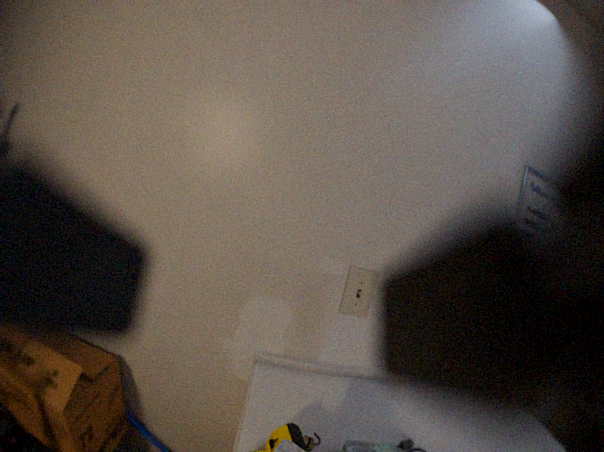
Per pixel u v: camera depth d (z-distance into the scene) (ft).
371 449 1.213
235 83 1.679
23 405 1.148
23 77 1.495
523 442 1.310
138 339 2.063
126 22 1.517
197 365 2.117
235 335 2.055
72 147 1.697
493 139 1.784
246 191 1.832
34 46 1.441
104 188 1.785
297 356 2.107
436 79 1.692
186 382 2.159
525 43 1.595
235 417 2.253
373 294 2.004
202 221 1.865
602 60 1.553
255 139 1.763
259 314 2.015
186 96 1.681
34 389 1.146
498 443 1.351
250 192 1.834
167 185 1.804
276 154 1.788
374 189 1.851
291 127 1.754
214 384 2.162
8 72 1.450
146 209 1.833
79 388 1.458
